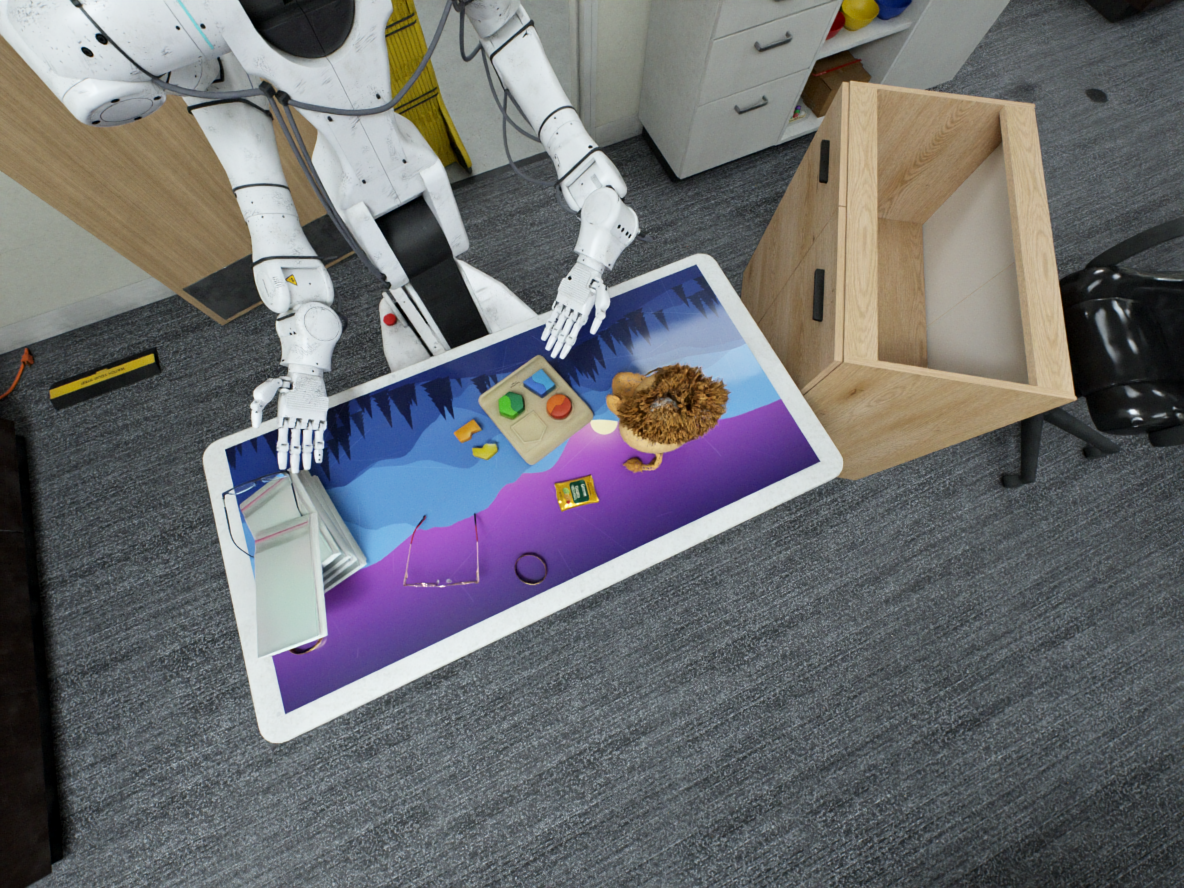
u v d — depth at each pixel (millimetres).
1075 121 2161
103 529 1587
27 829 1228
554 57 2288
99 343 1804
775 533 1585
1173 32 2342
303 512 780
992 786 1364
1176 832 1331
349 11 523
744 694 1435
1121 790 1362
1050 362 872
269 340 1809
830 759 1383
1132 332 1196
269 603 718
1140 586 1534
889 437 1160
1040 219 973
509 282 1892
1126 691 1440
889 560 1558
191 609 1509
